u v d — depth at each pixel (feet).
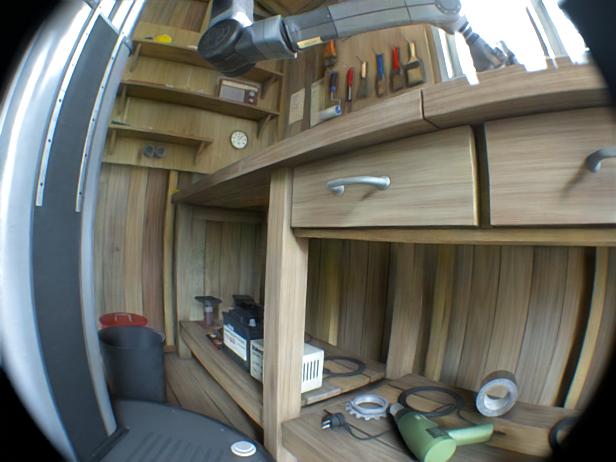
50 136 0.918
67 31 0.804
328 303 4.622
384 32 3.833
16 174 0.747
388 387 2.793
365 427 2.038
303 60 5.948
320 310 5.007
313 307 5.150
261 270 5.776
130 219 4.767
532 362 2.177
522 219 0.908
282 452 2.120
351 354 3.851
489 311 2.729
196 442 1.500
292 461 2.178
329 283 4.639
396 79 3.604
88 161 1.258
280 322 2.147
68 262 1.139
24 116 0.735
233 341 3.443
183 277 4.879
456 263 3.136
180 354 4.759
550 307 2.136
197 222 5.542
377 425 2.057
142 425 1.523
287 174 2.192
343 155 1.736
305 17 1.386
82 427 0.975
